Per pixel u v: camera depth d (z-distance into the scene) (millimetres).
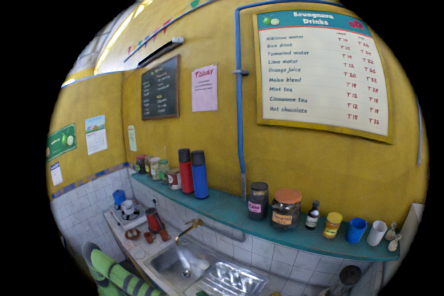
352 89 496
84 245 298
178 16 807
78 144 1210
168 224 1583
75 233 1106
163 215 1620
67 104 900
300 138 705
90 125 1324
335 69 507
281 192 687
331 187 678
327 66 522
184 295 808
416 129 332
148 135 1382
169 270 1180
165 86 1070
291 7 464
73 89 911
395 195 479
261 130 797
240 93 731
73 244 1010
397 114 400
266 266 1020
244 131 849
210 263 1132
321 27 450
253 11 588
